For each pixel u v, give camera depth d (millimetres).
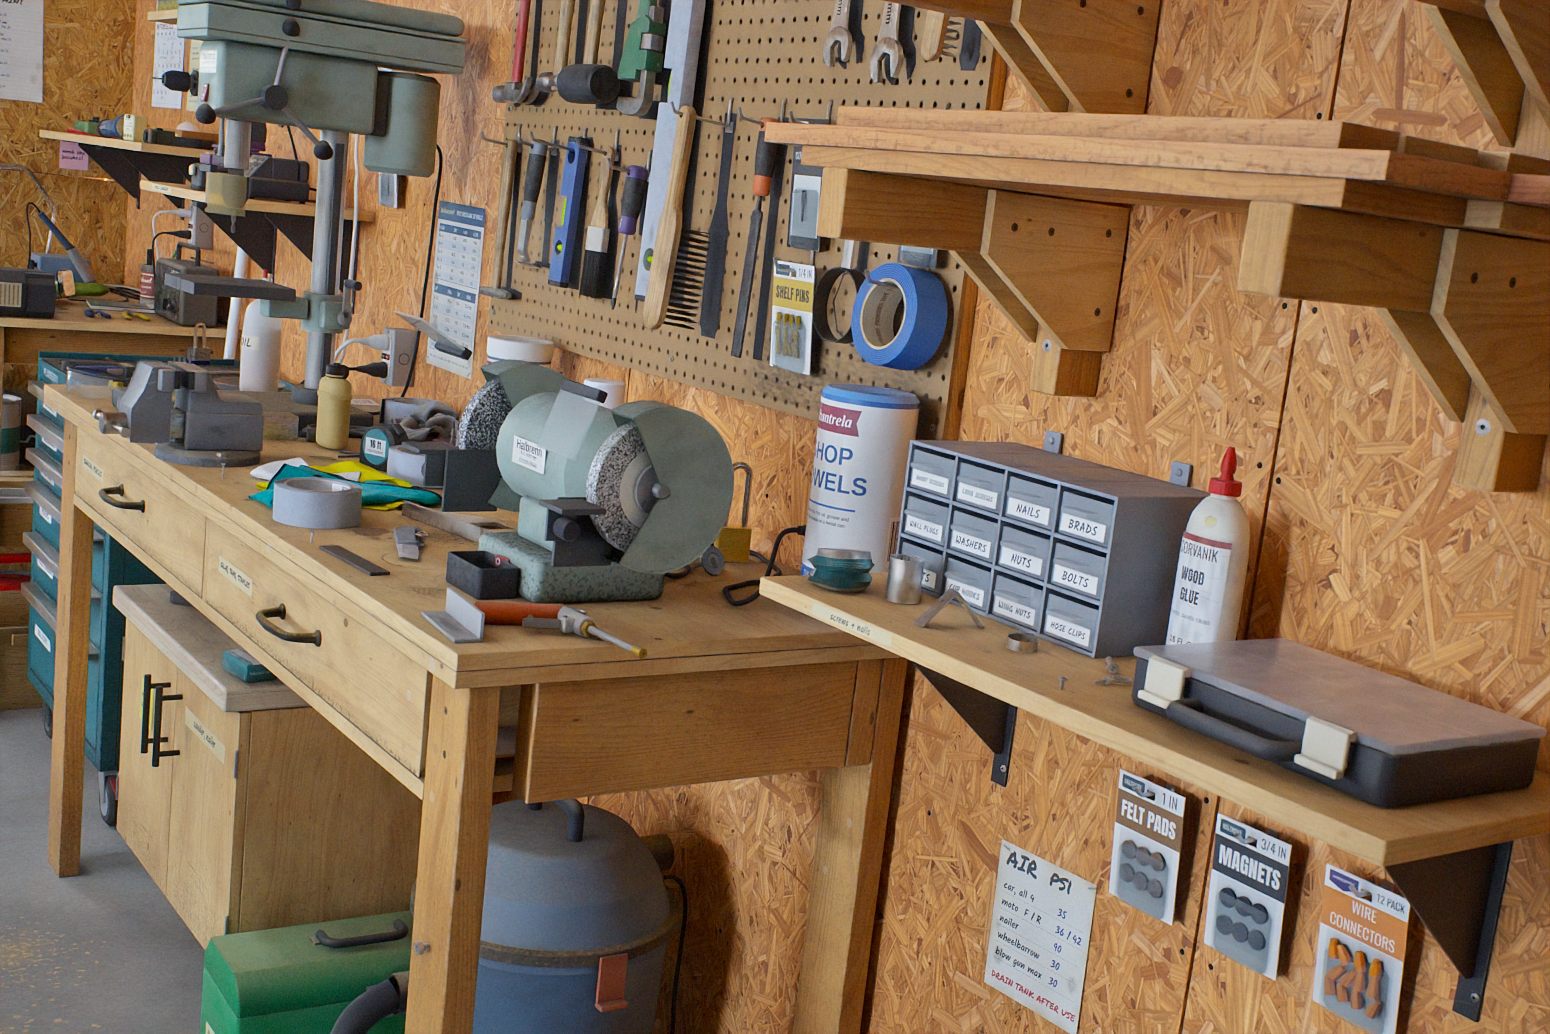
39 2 4713
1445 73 1486
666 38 2482
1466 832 1250
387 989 2246
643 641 1812
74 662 3139
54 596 3692
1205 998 1715
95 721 3416
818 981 2155
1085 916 1847
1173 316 1739
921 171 1510
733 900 2409
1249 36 1657
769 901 2337
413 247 3293
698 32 2378
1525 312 1335
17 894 3119
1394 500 1531
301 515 2169
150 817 3034
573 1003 2229
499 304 2936
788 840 2299
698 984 2486
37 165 4797
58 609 3179
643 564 1847
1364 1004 1539
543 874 2233
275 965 2547
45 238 4848
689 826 2502
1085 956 1847
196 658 2740
